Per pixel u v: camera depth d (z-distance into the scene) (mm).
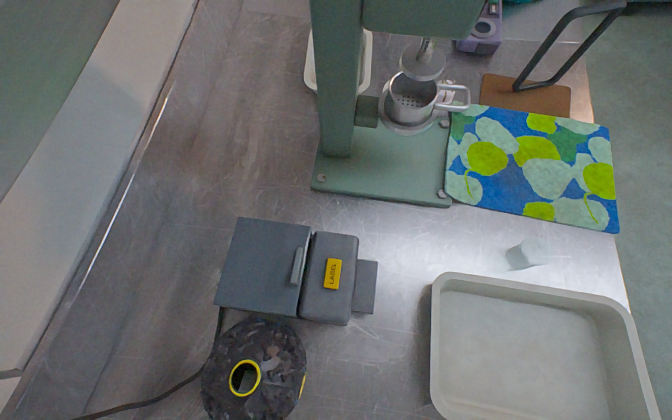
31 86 74
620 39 1875
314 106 599
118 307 442
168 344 447
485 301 467
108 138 344
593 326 457
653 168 1578
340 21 308
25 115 74
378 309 465
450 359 439
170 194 517
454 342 447
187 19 535
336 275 391
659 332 1313
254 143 568
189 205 522
